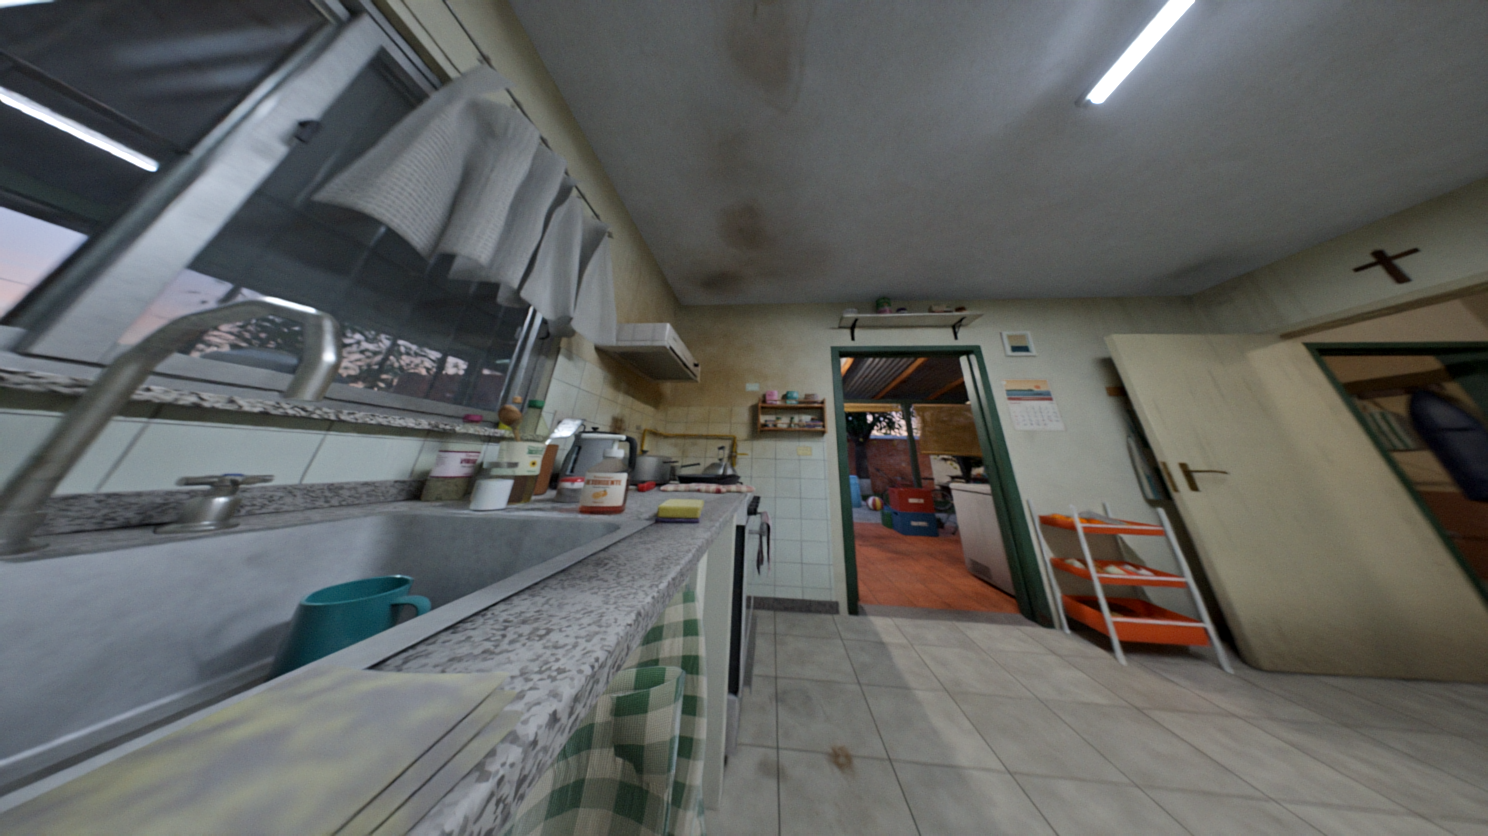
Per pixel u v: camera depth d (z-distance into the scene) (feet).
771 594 5.565
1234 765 2.769
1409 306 4.702
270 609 1.096
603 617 0.565
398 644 0.460
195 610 0.956
